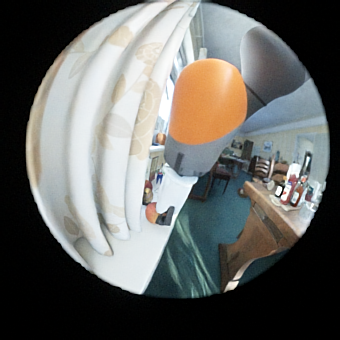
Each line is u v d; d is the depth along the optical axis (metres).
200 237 0.804
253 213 0.472
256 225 0.388
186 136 0.138
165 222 0.170
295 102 1.177
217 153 0.152
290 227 0.134
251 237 0.364
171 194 0.175
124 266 0.085
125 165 0.144
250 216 0.498
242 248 0.368
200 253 0.584
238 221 1.069
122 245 0.139
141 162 0.184
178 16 0.097
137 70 0.119
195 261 0.490
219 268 0.384
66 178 0.087
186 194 0.181
